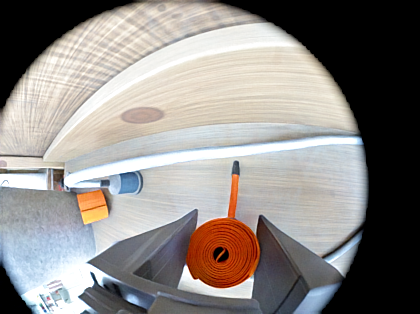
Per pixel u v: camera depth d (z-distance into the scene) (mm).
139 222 188
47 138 188
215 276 78
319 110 52
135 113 105
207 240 89
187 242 89
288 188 96
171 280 69
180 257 79
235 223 84
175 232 70
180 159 86
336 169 67
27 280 110
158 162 84
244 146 86
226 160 125
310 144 73
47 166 371
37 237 151
